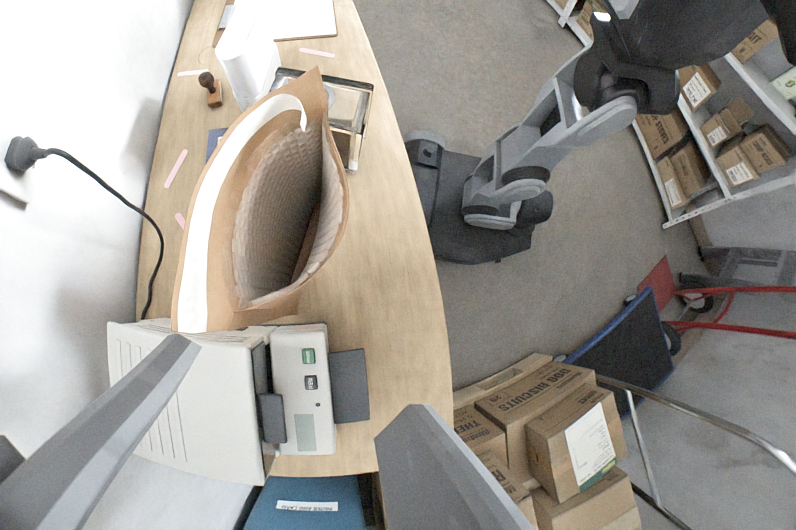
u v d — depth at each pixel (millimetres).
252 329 258
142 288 340
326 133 220
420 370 214
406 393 192
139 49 541
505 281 773
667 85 164
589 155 976
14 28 237
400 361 232
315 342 220
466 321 716
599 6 1205
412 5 1989
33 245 200
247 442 99
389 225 369
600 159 929
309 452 110
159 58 624
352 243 362
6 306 117
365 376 198
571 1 1437
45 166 260
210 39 711
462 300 785
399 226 365
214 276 135
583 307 486
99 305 259
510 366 476
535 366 367
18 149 185
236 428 112
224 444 96
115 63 454
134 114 491
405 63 1642
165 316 309
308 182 316
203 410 126
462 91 1443
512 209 721
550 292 640
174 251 382
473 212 772
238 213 189
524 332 568
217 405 132
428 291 293
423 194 967
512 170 537
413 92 1500
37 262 194
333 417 155
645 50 159
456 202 933
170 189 457
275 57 515
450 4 1942
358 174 431
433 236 871
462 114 1352
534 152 463
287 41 659
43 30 289
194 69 647
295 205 318
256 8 447
